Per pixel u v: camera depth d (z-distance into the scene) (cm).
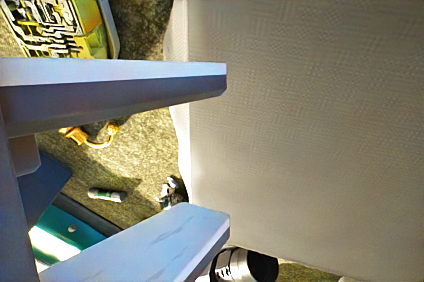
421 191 12.9
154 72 5.0
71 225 46.8
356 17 8.6
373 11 8.3
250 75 11.0
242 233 20.6
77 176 38.7
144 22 19.3
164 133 27.1
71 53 19.0
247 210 18.1
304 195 15.4
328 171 13.6
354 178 13.5
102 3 18.1
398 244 16.3
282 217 17.6
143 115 26.1
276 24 9.4
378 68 9.5
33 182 33.6
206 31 10.2
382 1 8.1
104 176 36.5
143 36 20.1
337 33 9.1
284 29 9.4
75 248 47.4
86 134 29.1
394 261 17.7
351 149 12.3
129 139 29.3
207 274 36.2
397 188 13.1
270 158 14.1
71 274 6.5
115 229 48.2
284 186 15.4
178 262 6.8
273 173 14.8
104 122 28.4
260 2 9.0
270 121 12.4
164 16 18.6
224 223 8.5
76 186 41.1
